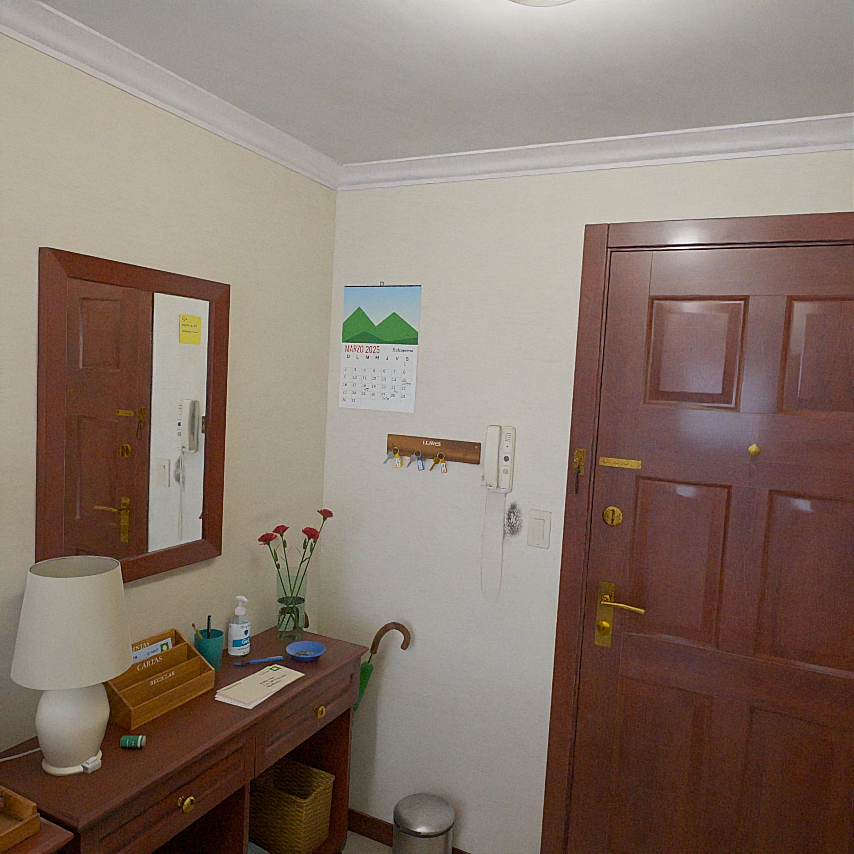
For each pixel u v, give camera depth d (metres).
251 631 2.241
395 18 1.385
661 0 1.269
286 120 1.984
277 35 1.482
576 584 2.121
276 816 2.136
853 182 1.773
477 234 2.231
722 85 1.605
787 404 1.871
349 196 2.436
